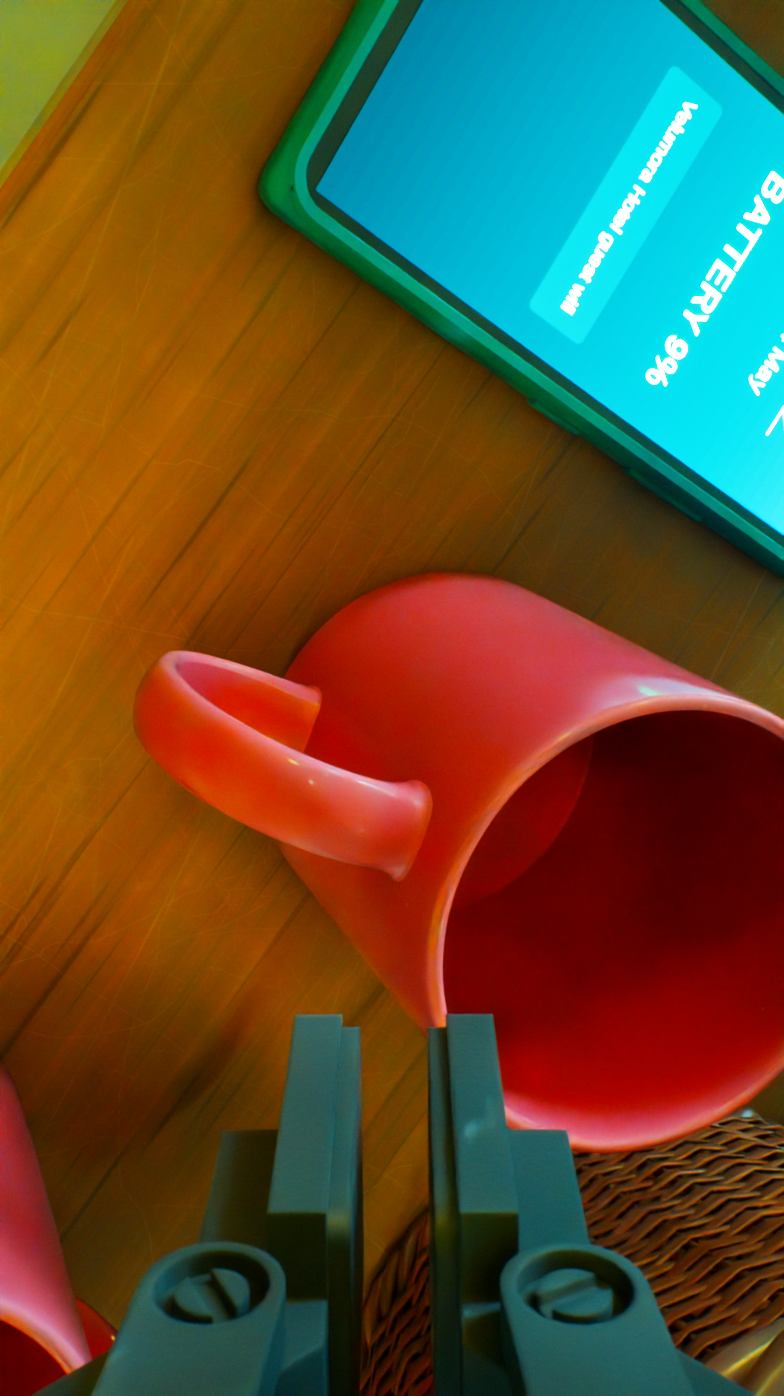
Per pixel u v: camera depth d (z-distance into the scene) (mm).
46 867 329
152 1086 352
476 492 339
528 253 314
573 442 344
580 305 320
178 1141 358
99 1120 349
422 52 296
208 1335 126
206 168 302
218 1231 149
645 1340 125
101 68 291
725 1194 321
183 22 294
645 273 323
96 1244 358
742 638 372
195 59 296
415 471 333
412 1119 378
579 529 350
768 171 326
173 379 310
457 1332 141
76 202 296
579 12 304
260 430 319
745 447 342
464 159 304
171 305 307
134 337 306
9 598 311
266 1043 358
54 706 320
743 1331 266
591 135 312
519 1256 135
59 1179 350
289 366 318
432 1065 164
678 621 365
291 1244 137
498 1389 131
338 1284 140
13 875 327
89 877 333
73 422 306
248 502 322
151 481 314
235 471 320
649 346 328
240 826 342
